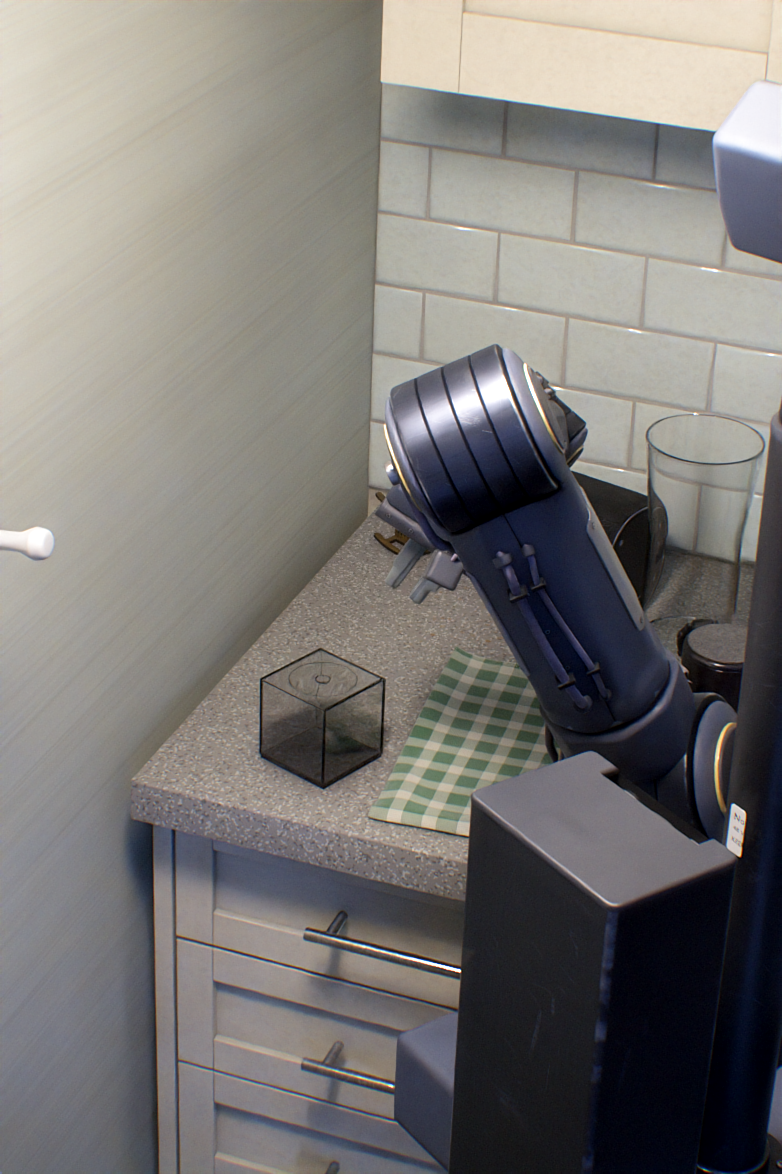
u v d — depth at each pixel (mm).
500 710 2231
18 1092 2076
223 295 2163
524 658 1583
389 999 2168
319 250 2364
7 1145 2074
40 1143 2141
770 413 2431
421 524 1518
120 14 1863
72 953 2130
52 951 2088
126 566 2081
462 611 2406
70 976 2135
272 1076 2258
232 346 2206
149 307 2022
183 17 1970
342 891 2145
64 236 1851
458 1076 1492
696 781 1643
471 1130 1494
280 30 2165
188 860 2182
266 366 2293
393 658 2319
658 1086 1400
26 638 1925
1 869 1962
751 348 2412
